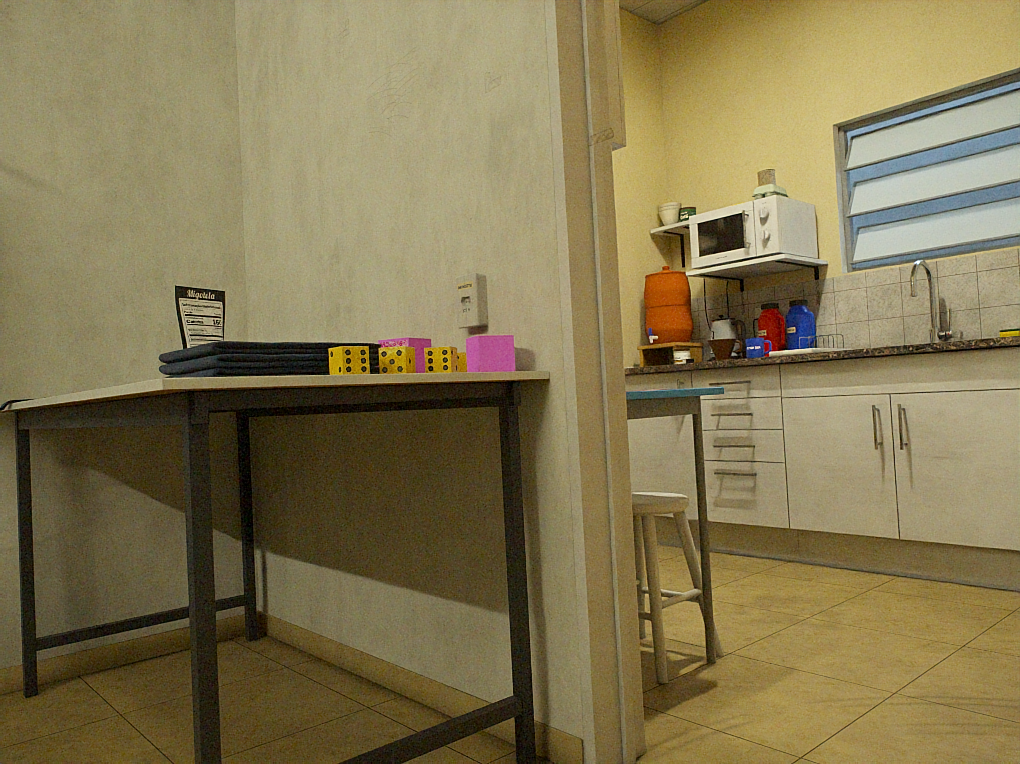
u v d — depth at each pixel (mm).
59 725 1922
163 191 2535
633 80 4200
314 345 1376
